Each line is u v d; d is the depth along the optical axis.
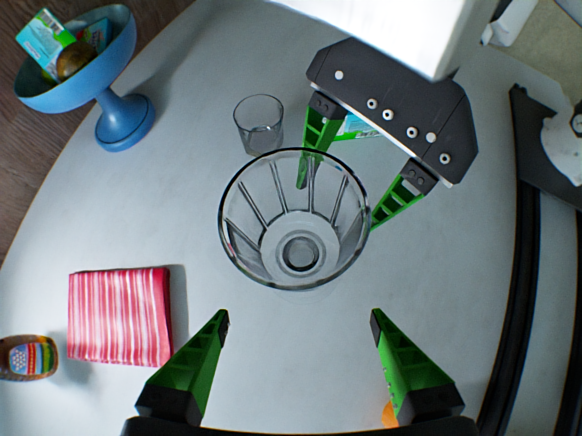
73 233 0.472
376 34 0.052
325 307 0.421
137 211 0.486
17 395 0.341
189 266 0.448
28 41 0.299
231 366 0.389
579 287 0.391
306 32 0.666
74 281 0.421
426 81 0.135
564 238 0.441
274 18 0.698
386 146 0.524
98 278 0.426
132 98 0.541
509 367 0.328
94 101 0.596
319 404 0.364
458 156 0.137
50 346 0.366
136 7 0.575
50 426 0.326
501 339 0.376
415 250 0.449
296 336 0.405
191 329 0.410
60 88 0.298
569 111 0.406
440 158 0.142
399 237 0.458
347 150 0.521
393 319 0.409
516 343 0.341
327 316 0.416
